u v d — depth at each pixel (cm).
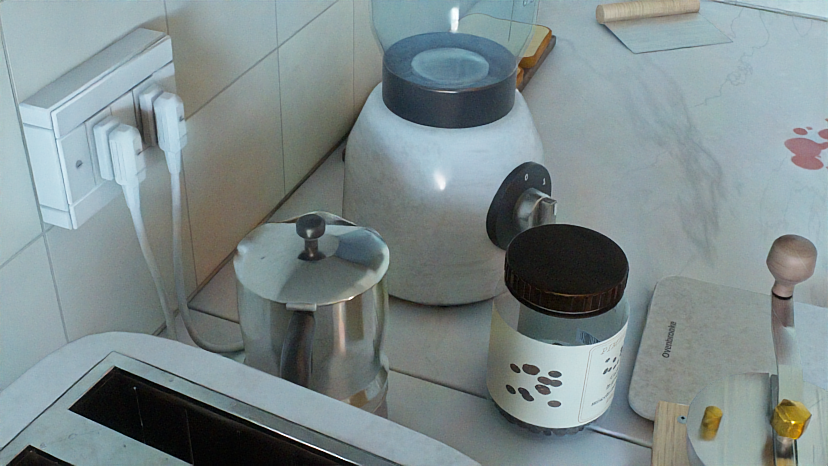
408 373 75.0
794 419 48.0
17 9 55.5
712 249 88.8
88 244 67.0
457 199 74.8
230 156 82.3
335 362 57.5
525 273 64.2
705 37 126.2
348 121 103.7
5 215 58.7
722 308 79.1
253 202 88.1
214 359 47.4
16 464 42.2
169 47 65.5
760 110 110.8
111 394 47.1
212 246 83.1
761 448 49.0
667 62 120.3
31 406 44.5
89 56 62.4
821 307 79.5
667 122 107.9
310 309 54.5
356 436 43.6
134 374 46.4
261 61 83.3
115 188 63.6
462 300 79.6
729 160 101.7
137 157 60.5
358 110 105.5
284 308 55.2
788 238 55.4
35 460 43.0
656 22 128.8
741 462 48.2
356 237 59.0
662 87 114.7
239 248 58.5
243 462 46.0
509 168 75.8
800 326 77.5
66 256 65.1
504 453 68.5
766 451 48.9
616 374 68.7
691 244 89.3
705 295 80.4
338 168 98.3
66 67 60.6
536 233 67.8
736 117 109.3
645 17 129.8
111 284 70.6
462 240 76.7
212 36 75.2
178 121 63.8
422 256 77.5
